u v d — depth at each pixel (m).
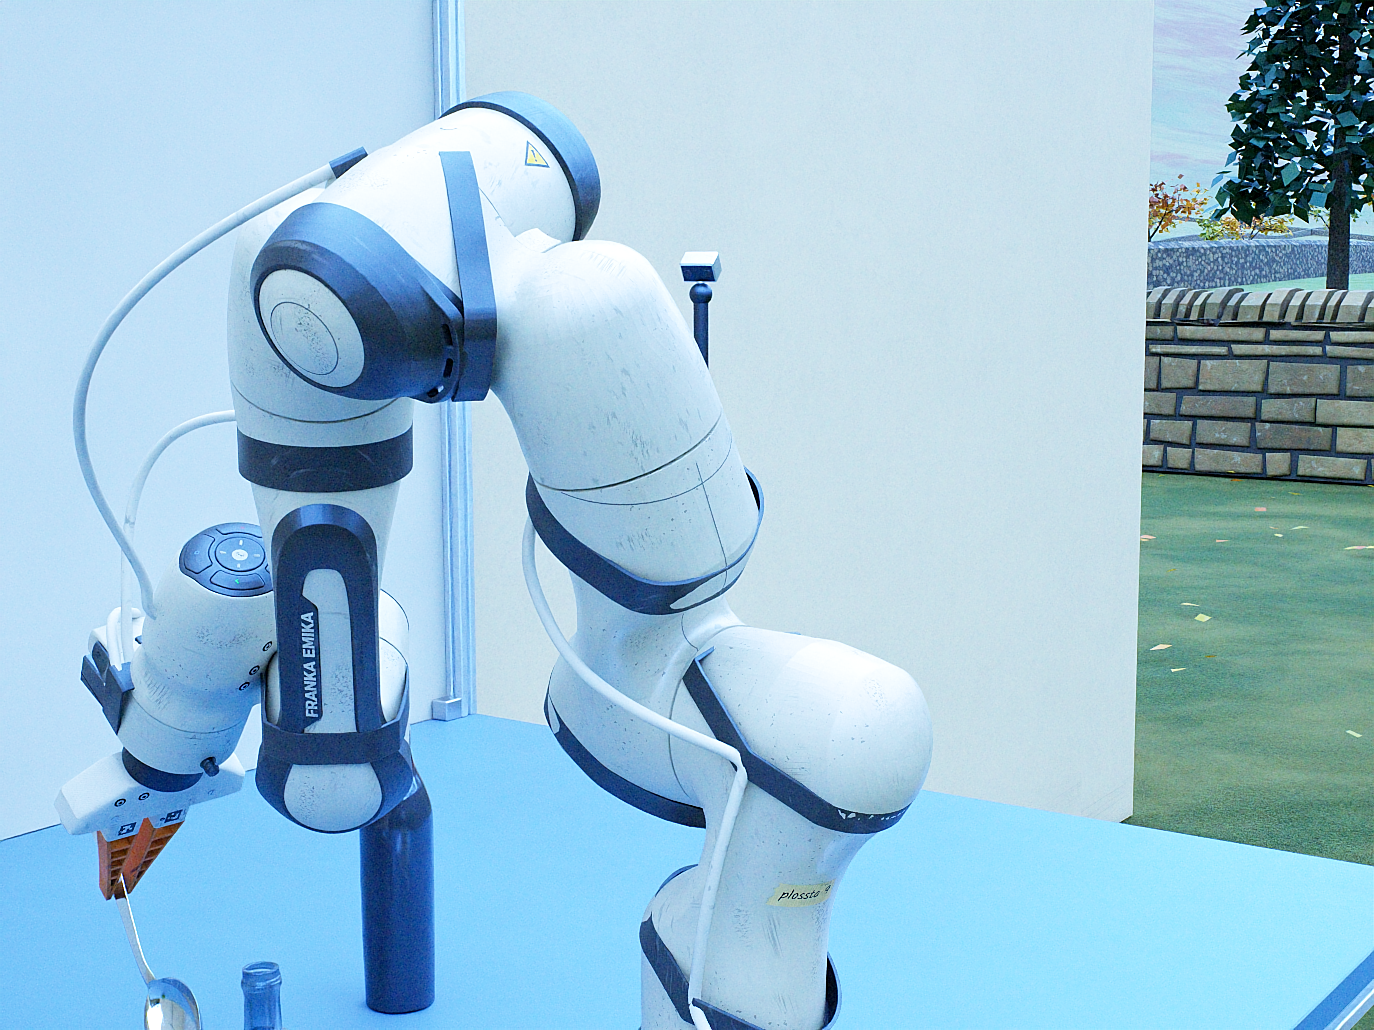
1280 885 1.945
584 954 1.760
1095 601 4.519
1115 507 4.572
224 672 1.291
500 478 2.802
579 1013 1.623
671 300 1.034
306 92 2.390
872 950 1.768
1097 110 4.333
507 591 2.833
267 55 2.335
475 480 2.759
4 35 2.041
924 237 3.746
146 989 1.680
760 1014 1.128
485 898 1.914
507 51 2.748
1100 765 4.611
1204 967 1.723
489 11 2.711
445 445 2.627
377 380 1.000
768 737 1.072
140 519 2.230
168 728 1.323
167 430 2.253
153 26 2.195
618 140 2.964
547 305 0.997
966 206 3.874
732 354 3.252
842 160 3.486
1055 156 4.179
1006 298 4.043
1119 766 4.704
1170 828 4.696
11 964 1.740
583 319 0.993
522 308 1.004
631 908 1.884
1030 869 1.999
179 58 2.228
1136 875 1.978
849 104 3.492
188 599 1.262
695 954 1.105
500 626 2.826
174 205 2.238
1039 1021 1.603
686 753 1.112
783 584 3.431
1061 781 4.439
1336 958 1.744
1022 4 4.004
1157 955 1.753
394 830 1.599
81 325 2.145
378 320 0.977
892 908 1.881
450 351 0.999
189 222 2.257
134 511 1.346
